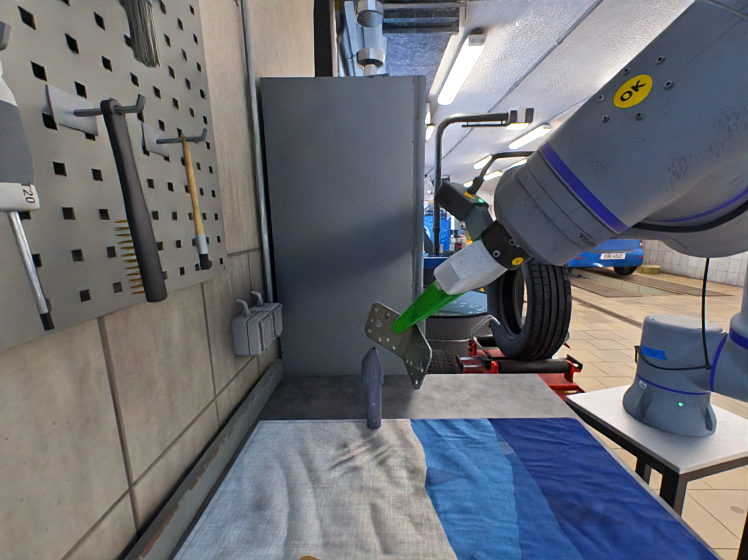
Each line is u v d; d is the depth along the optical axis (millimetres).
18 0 260
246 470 550
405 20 1851
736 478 1654
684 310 4565
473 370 1667
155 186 409
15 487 272
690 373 835
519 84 3326
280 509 475
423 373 365
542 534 434
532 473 536
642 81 211
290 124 805
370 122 804
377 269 876
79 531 328
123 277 356
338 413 709
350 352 923
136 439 401
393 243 862
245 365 722
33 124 268
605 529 441
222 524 454
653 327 892
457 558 404
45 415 296
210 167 562
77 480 326
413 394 782
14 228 213
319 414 706
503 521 452
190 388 513
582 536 431
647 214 247
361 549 416
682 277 7001
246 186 740
